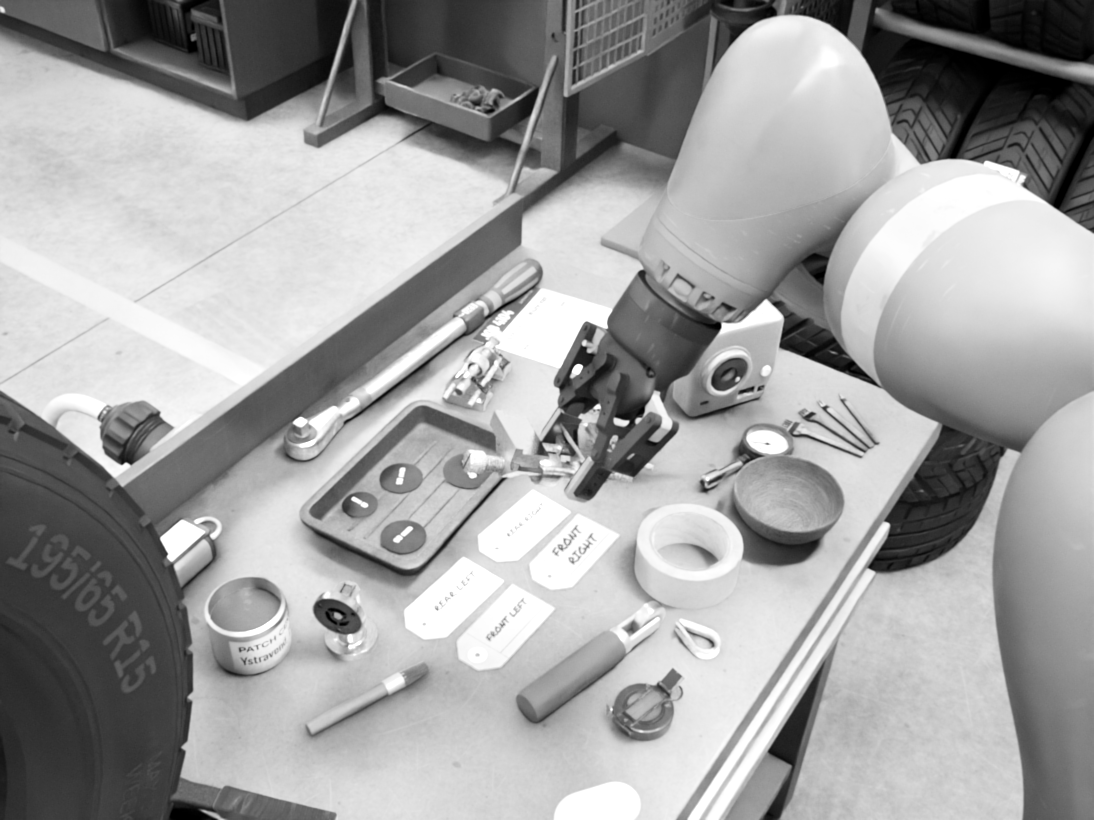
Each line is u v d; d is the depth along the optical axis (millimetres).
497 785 1105
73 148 3741
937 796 2117
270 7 3780
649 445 889
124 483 1271
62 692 678
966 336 635
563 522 1359
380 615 1251
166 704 755
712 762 1131
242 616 1185
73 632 659
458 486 1390
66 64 4180
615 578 1299
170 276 3237
